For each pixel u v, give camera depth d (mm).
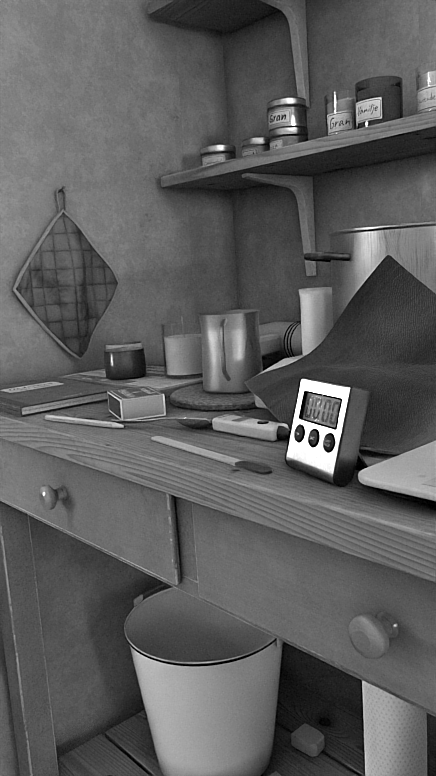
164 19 1289
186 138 1346
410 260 699
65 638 1263
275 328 1243
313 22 1210
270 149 1163
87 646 1296
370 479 494
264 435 690
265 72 1311
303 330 1021
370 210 1183
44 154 1156
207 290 1413
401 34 1088
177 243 1353
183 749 1101
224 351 861
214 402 860
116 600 1330
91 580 1289
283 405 700
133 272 1292
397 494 492
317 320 1003
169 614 1287
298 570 566
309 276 1310
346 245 750
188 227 1367
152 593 1387
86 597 1285
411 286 701
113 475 768
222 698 1064
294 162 1080
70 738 1288
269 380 769
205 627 1310
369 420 668
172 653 1288
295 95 1266
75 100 1184
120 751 1236
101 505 799
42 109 1147
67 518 871
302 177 1247
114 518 781
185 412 860
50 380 1116
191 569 699
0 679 1185
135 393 863
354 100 1060
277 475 577
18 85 1117
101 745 1255
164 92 1303
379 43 1119
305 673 1499
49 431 814
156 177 1307
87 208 1217
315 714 1302
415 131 882
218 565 647
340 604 536
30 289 1148
